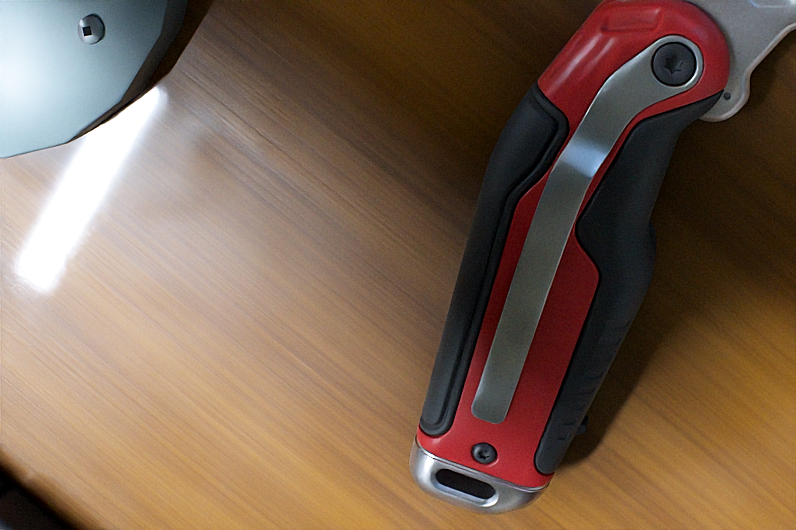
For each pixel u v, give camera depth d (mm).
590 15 180
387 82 205
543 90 178
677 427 215
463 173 208
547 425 201
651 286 205
